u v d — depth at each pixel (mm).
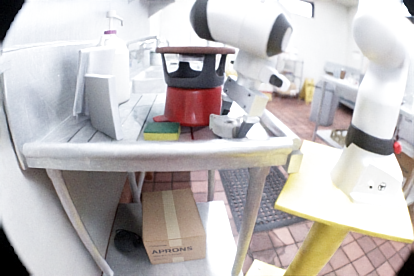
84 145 356
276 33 284
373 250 929
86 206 745
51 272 360
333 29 4147
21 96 325
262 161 434
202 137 492
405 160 1092
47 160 358
